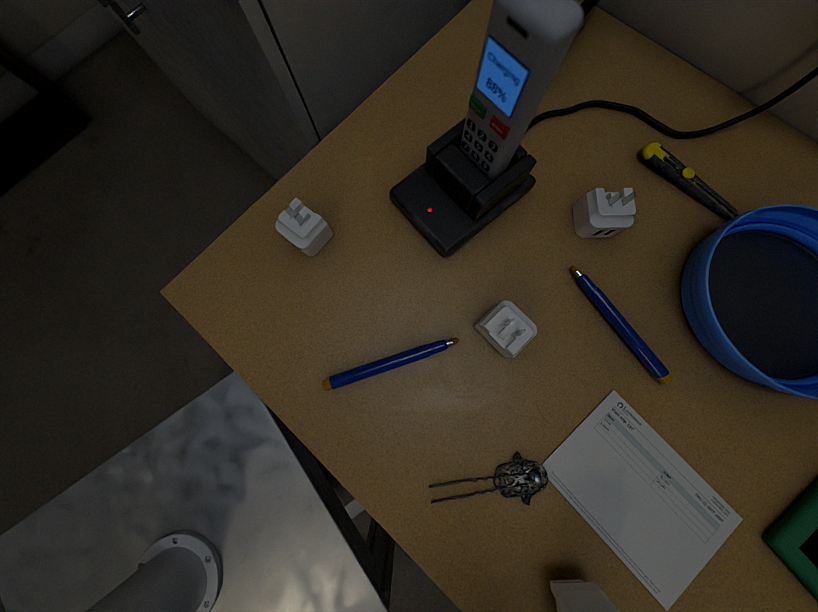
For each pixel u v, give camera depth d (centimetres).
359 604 40.7
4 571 42.4
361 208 32.4
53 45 120.5
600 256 30.8
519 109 19.7
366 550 45.6
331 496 46.6
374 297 30.4
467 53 36.1
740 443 27.1
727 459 26.8
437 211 30.0
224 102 63.7
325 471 72.0
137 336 104.9
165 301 107.2
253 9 26.7
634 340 27.8
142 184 116.7
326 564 41.7
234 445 45.1
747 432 27.2
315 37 32.7
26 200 116.3
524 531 26.0
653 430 27.3
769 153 32.7
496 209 29.9
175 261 110.1
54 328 106.1
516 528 26.1
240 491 43.8
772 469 26.6
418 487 26.9
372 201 32.5
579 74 35.2
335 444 27.8
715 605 24.7
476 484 26.8
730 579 25.0
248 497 43.6
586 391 28.2
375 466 27.3
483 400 28.2
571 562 25.5
